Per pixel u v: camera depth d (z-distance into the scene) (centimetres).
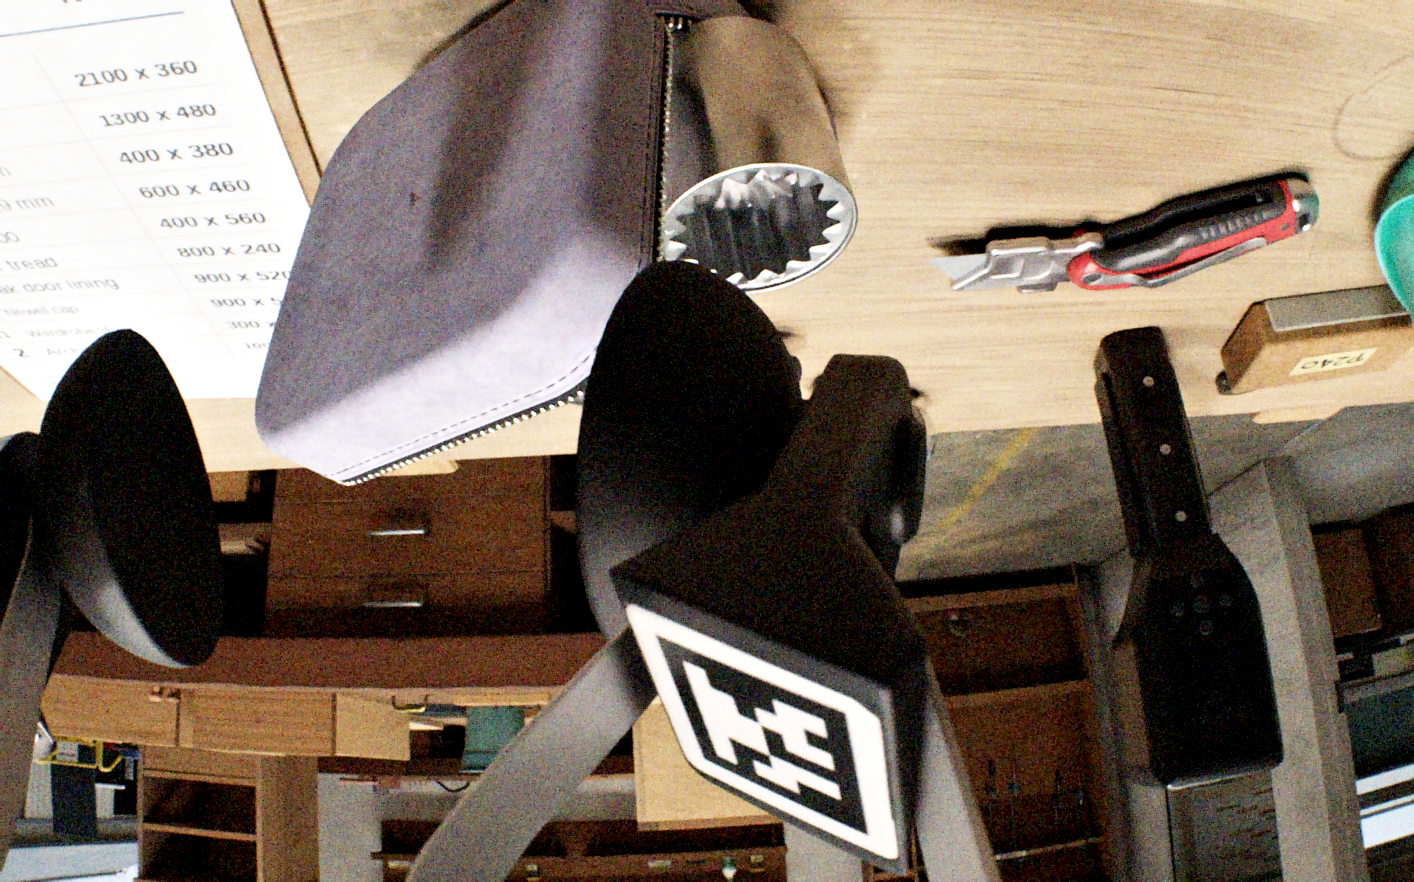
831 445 6.5
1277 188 29.5
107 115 22.6
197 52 21.1
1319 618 280.0
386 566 181.0
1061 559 436.4
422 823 417.1
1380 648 426.5
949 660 453.4
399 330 15.0
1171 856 371.4
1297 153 28.8
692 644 5.3
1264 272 37.2
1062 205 32.1
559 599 192.3
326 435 15.9
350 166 19.9
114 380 9.3
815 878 412.2
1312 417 64.9
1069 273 33.6
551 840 416.1
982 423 53.0
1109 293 38.7
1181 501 38.4
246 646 166.9
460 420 15.4
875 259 35.3
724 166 17.4
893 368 7.8
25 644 6.5
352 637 168.7
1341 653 407.1
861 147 28.7
